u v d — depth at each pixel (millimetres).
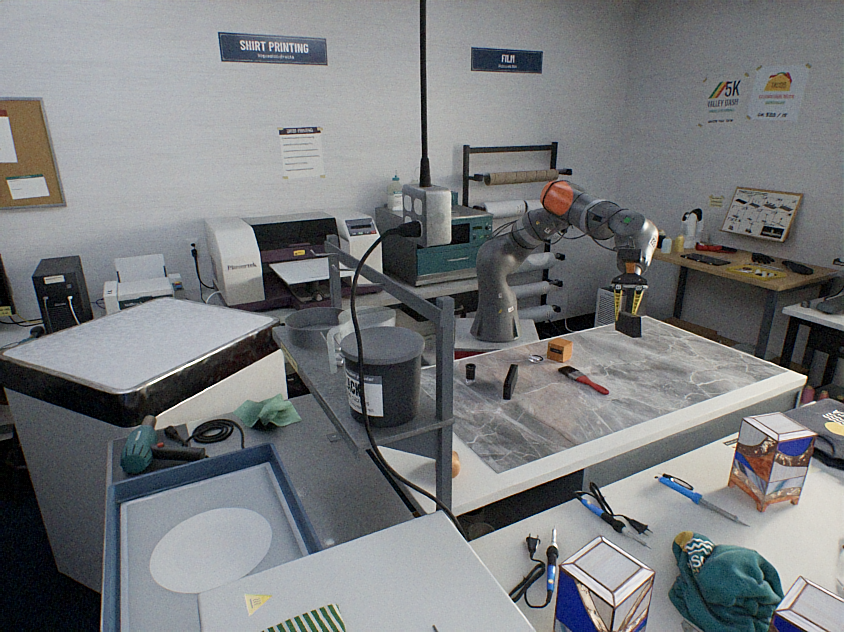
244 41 3086
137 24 2837
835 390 3341
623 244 1747
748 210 3694
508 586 1197
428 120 3752
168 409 1828
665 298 4479
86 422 1792
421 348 957
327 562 899
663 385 1906
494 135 4030
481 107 3912
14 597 2169
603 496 1478
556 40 4037
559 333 4520
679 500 1461
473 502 1350
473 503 1351
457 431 1635
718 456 1649
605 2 4138
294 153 3399
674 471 1580
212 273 3226
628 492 1493
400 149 3719
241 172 3288
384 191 3755
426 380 1951
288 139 3357
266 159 3333
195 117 3088
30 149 2775
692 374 1986
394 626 786
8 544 2439
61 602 2146
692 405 1779
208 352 1952
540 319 4384
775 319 3710
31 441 2006
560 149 4350
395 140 3683
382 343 979
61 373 1797
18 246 2881
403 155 3742
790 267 3293
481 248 2368
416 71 3609
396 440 952
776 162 3539
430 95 3704
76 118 2835
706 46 3826
